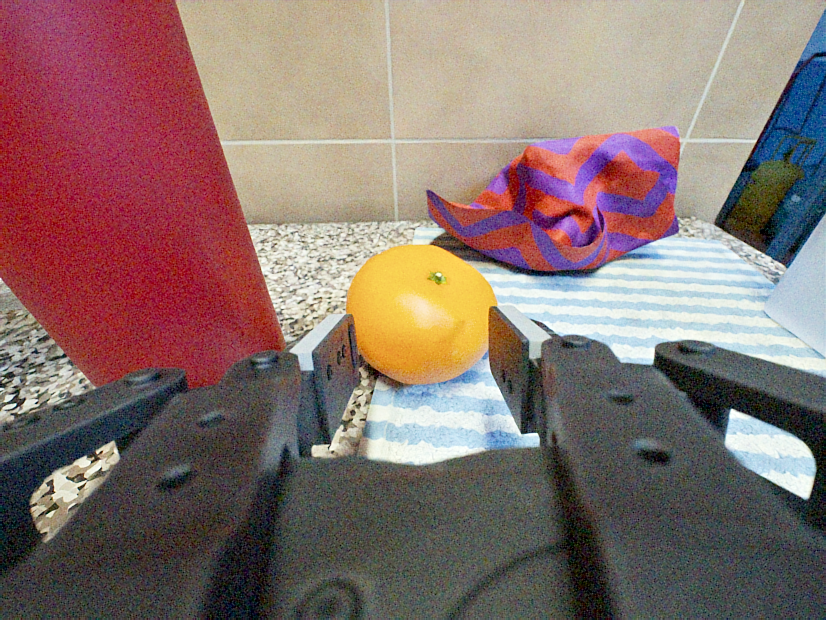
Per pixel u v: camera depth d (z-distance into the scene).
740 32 0.245
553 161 0.229
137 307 0.077
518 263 0.226
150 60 0.063
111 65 0.058
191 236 0.079
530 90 0.260
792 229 1.193
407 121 0.268
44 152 0.057
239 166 0.280
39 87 0.053
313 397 0.071
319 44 0.235
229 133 0.265
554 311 0.199
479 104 0.263
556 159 0.228
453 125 0.271
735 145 0.293
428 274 0.142
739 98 0.271
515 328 0.079
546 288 0.218
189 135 0.074
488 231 0.218
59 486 0.121
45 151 0.057
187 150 0.074
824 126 2.155
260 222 0.309
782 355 0.171
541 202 0.241
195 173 0.077
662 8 0.234
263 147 0.272
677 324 0.190
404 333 0.127
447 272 0.145
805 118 2.259
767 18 0.240
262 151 0.274
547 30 0.238
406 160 0.285
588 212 0.229
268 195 0.295
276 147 0.273
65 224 0.063
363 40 0.235
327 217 0.311
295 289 0.223
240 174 0.283
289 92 0.251
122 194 0.066
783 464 0.125
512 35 0.239
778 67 0.259
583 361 0.056
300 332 0.189
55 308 0.073
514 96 0.262
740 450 0.129
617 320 0.192
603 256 0.219
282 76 0.245
